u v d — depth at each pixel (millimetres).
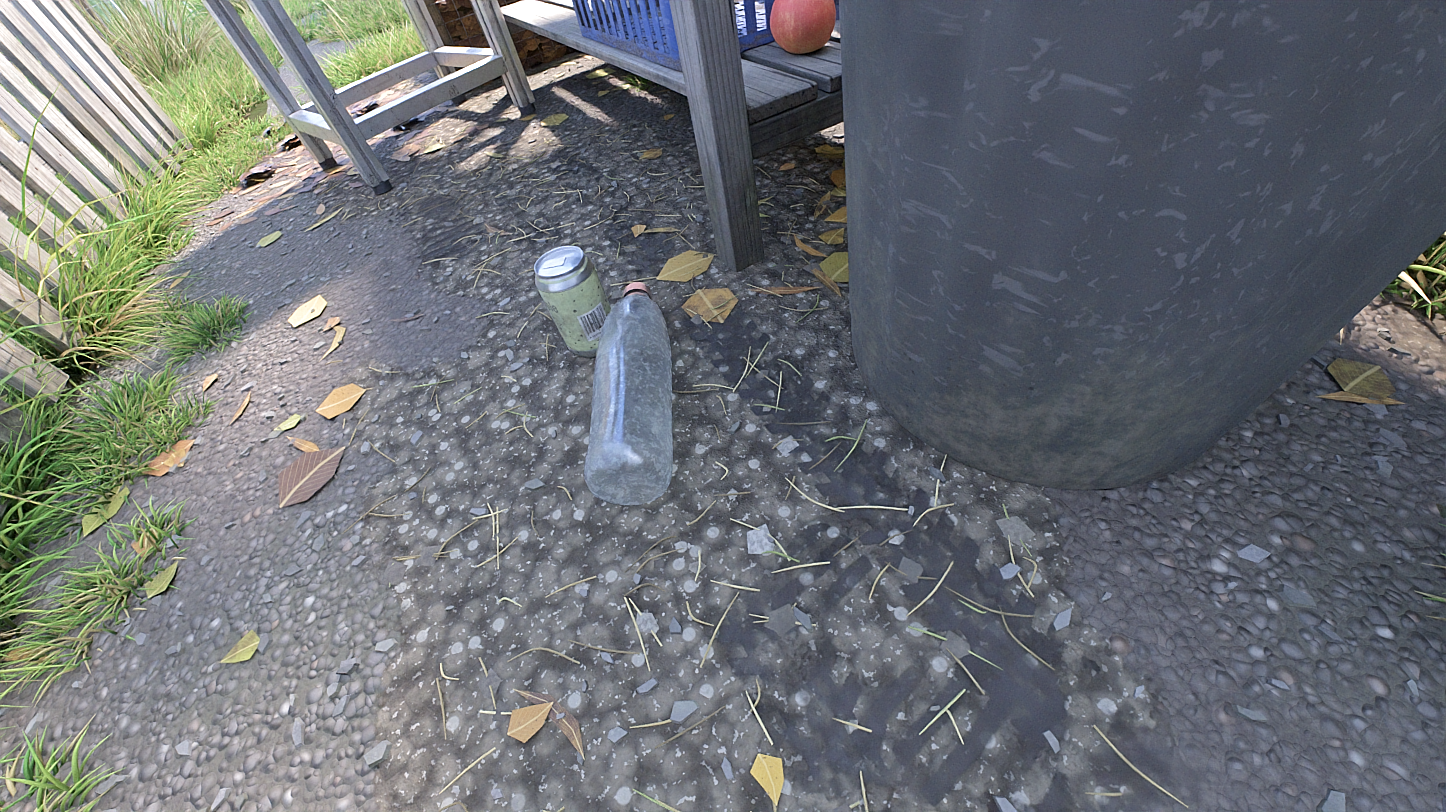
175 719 405
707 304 648
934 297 356
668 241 759
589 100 1235
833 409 518
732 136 558
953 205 296
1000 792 305
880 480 460
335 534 508
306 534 510
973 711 336
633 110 1140
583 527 473
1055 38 205
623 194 878
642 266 727
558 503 493
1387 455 398
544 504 495
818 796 319
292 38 839
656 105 1139
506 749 361
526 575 450
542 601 432
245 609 465
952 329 356
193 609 473
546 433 553
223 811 355
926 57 254
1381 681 304
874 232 383
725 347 595
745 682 370
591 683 384
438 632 426
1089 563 386
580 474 512
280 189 1215
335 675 413
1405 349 459
